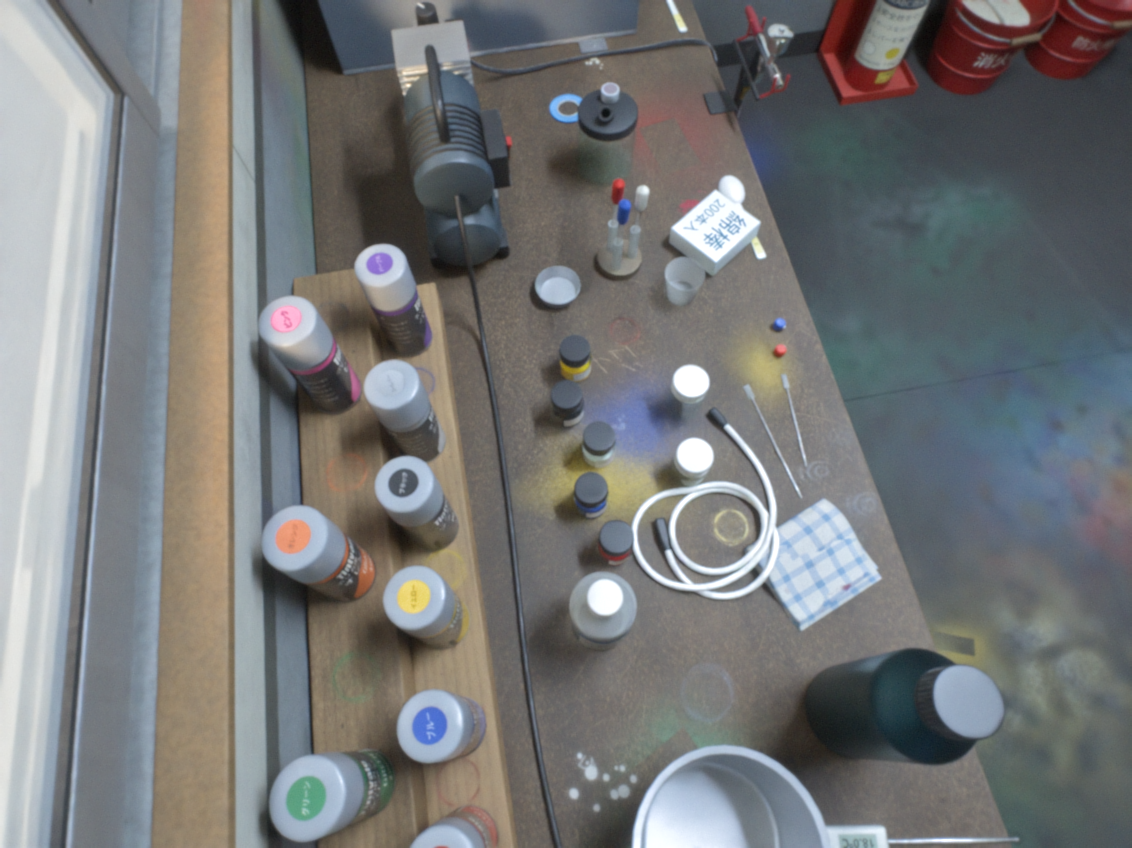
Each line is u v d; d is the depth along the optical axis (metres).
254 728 0.510
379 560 0.662
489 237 0.837
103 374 0.485
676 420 0.825
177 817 0.427
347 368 0.685
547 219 0.941
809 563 0.745
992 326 1.720
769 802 0.663
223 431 0.526
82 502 0.444
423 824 0.604
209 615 0.474
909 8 1.780
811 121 1.985
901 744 0.526
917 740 0.517
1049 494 1.553
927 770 0.679
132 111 0.591
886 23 1.830
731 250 0.884
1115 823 1.305
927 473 1.574
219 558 0.489
